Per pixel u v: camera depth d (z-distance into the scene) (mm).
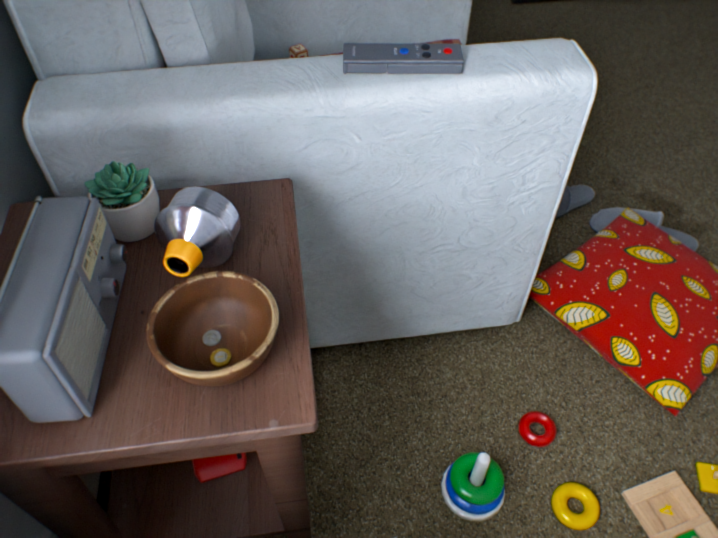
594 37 2302
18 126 1044
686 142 1889
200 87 885
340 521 1150
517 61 928
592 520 1125
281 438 715
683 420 1282
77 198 688
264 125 885
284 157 931
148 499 1028
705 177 1783
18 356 555
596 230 1628
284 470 784
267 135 898
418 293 1230
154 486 1042
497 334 1425
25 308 587
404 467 1218
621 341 1298
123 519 1006
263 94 875
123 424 650
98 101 862
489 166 1002
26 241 646
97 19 874
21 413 658
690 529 1128
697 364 1263
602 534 1133
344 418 1287
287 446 733
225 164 927
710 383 1339
